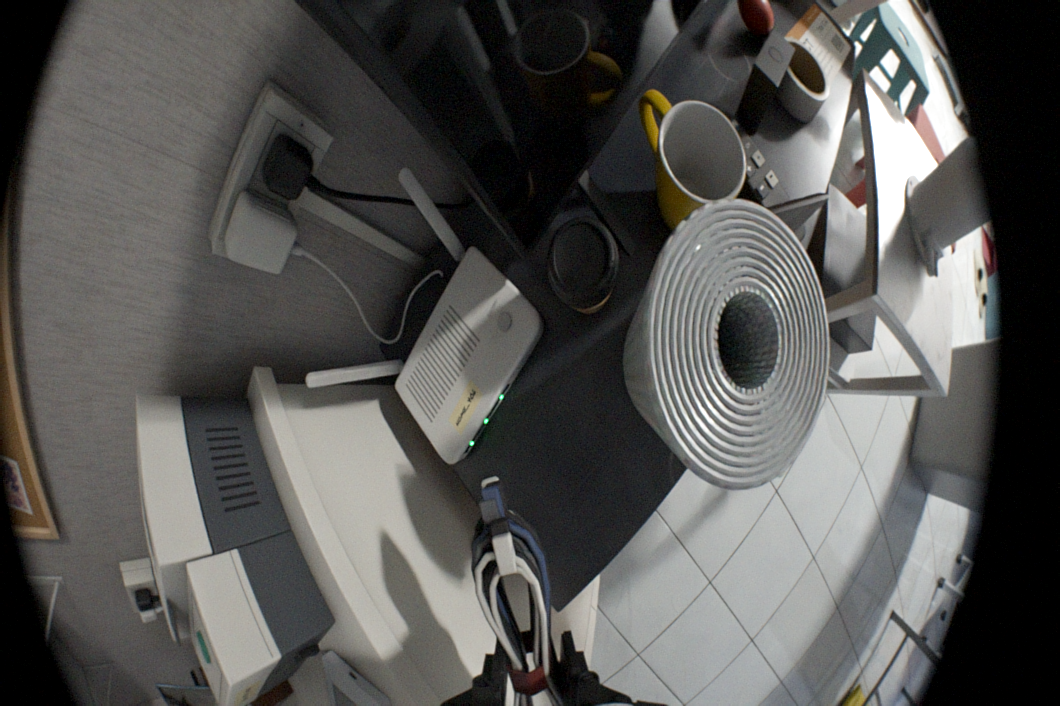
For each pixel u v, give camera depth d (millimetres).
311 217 289
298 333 359
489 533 156
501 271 393
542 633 142
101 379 124
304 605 195
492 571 155
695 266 136
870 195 190
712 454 127
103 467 138
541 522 353
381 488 352
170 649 339
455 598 316
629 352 232
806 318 108
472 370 362
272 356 340
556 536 345
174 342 205
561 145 239
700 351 133
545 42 154
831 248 369
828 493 532
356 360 490
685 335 137
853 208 334
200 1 86
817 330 105
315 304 359
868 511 430
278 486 253
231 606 140
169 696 181
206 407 220
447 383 373
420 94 125
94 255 89
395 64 106
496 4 117
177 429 176
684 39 309
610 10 168
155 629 273
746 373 150
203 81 126
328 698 223
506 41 137
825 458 552
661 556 747
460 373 367
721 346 205
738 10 269
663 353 141
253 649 134
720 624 642
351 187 309
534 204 265
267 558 194
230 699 116
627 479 320
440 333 381
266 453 264
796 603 530
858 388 358
